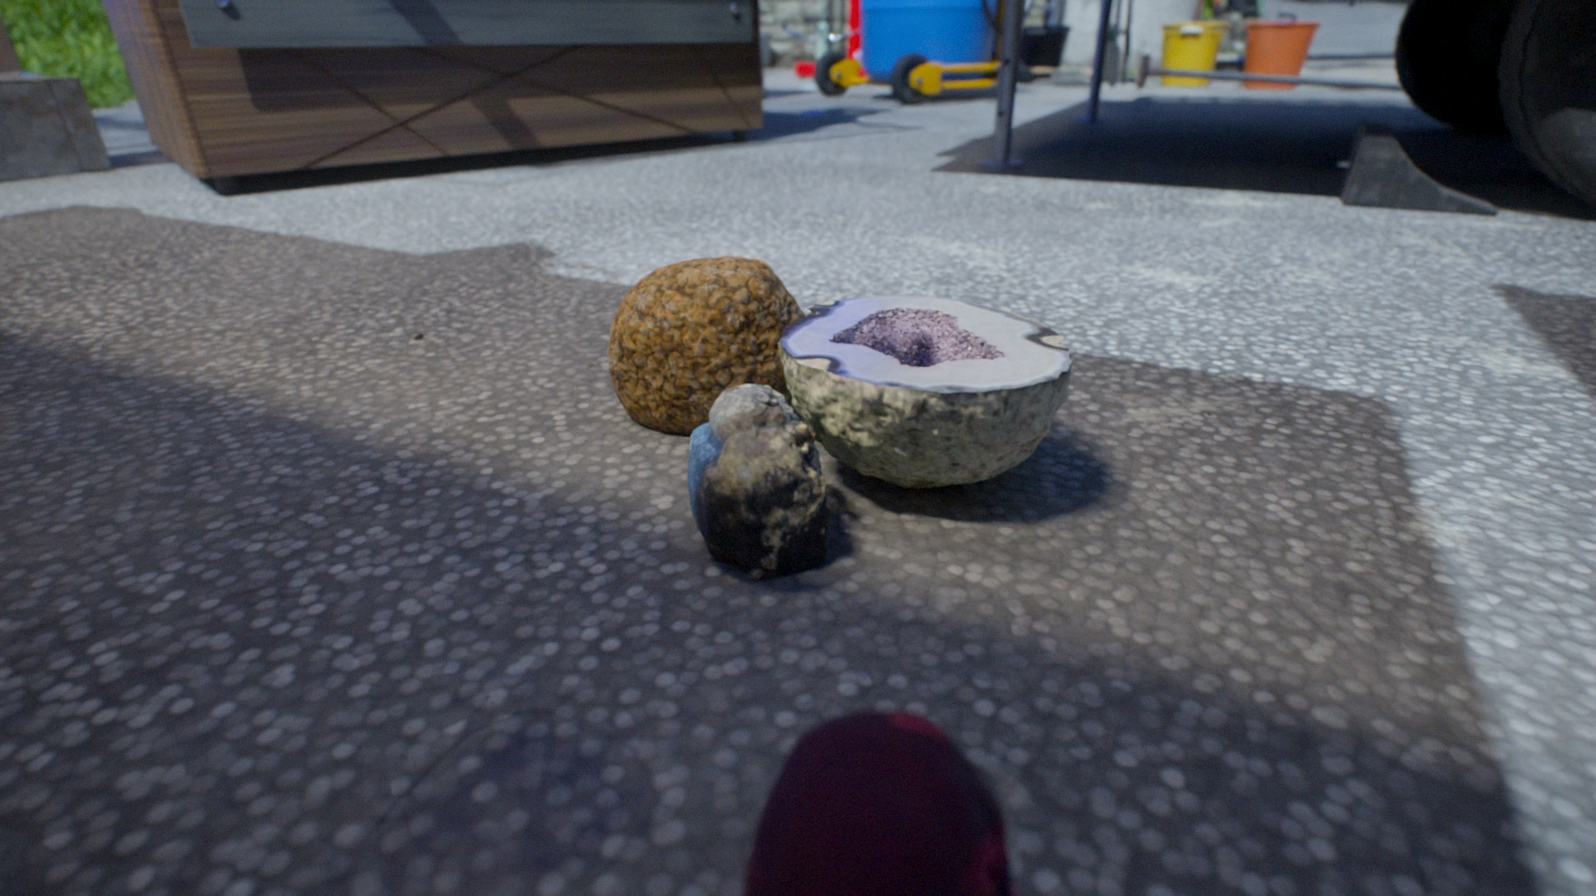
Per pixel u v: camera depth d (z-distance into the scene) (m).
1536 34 1.039
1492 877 0.249
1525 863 0.253
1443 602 0.369
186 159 1.333
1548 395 0.578
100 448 0.516
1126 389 0.592
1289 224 1.099
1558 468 0.481
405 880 0.250
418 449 0.512
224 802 0.276
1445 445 0.509
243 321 0.748
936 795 0.170
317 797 0.277
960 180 1.450
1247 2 12.164
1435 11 2.000
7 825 0.268
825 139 2.040
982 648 0.343
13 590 0.383
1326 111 2.679
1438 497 0.452
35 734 0.304
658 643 0.347
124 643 0.349
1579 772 0.284
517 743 0.298
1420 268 0.890
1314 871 0.251
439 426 0.543
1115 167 1.580
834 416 0.411
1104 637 0.349
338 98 1.384
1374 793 0.276
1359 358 0.646
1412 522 0.429
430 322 0.742
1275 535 0.419
